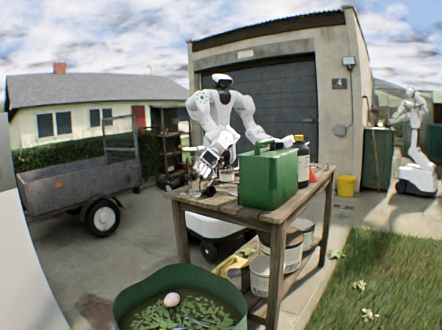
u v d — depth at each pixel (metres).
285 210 0.821
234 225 1.786
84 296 1.316
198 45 4.292
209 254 1.772
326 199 1.505
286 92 3.697
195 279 1.019
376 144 2.972
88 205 2.024
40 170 2.338
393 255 1.540
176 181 3.556
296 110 3.658
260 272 1.052
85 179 2.095
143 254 1.917
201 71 4.583
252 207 0.863
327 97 3.163
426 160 2.703
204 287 1.008
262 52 3.599
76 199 2.027
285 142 1.659
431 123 4.514
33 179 2.270
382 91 8.078
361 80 2.843
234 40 3.820
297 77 3.524
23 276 0.820
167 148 4.760
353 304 1.161
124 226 2.473
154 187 3.990
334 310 1.133
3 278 0.729
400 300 1.075
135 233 2.311
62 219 2.612
